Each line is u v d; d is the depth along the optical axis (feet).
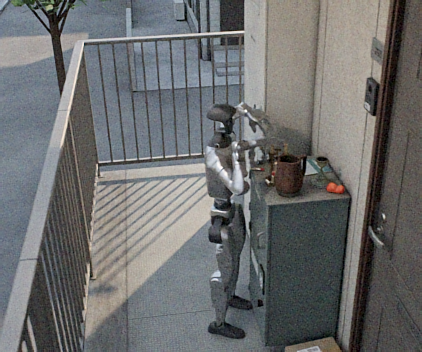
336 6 8.697
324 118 9.750
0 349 5.281
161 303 11.326
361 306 8.780
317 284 9.455
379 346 8.344
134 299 11.441
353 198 8.679
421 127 6.510
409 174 6.900
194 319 10.919
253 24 10.436
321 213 8.794
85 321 10.425
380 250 8.013
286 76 9.993
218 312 10.327
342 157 9.014
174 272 12.162
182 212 14.203
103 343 10.420
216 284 9.985
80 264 10.564
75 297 9.594
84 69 14.409
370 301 8.565
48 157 8.655
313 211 8.755
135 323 10.853
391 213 7.535
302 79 10.063
